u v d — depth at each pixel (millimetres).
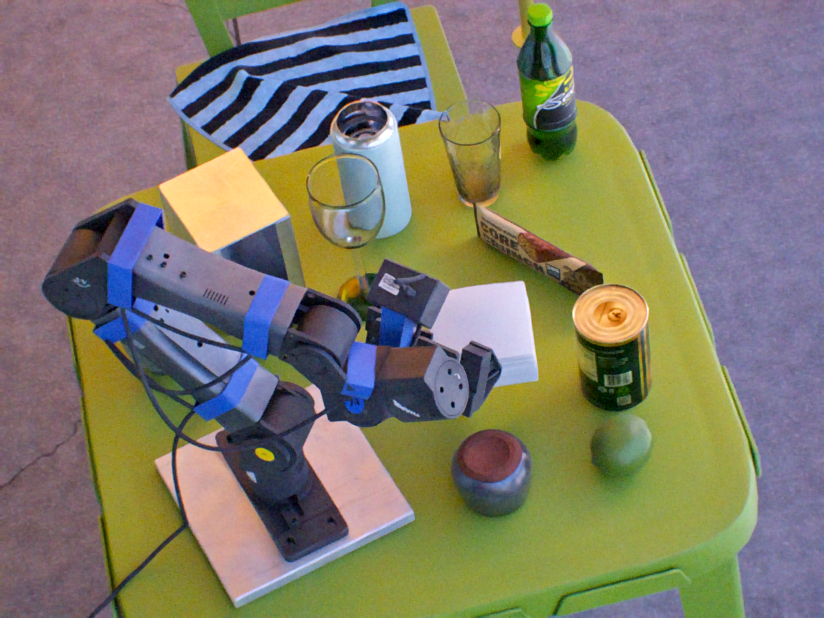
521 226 2775
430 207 2885
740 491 2584
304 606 2555
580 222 2844
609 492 2602
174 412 2735
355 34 3466
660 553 2547
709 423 2645
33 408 3672
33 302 3805
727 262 3699
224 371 2480
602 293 2616
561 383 2700
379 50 3439
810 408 3512
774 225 3735
